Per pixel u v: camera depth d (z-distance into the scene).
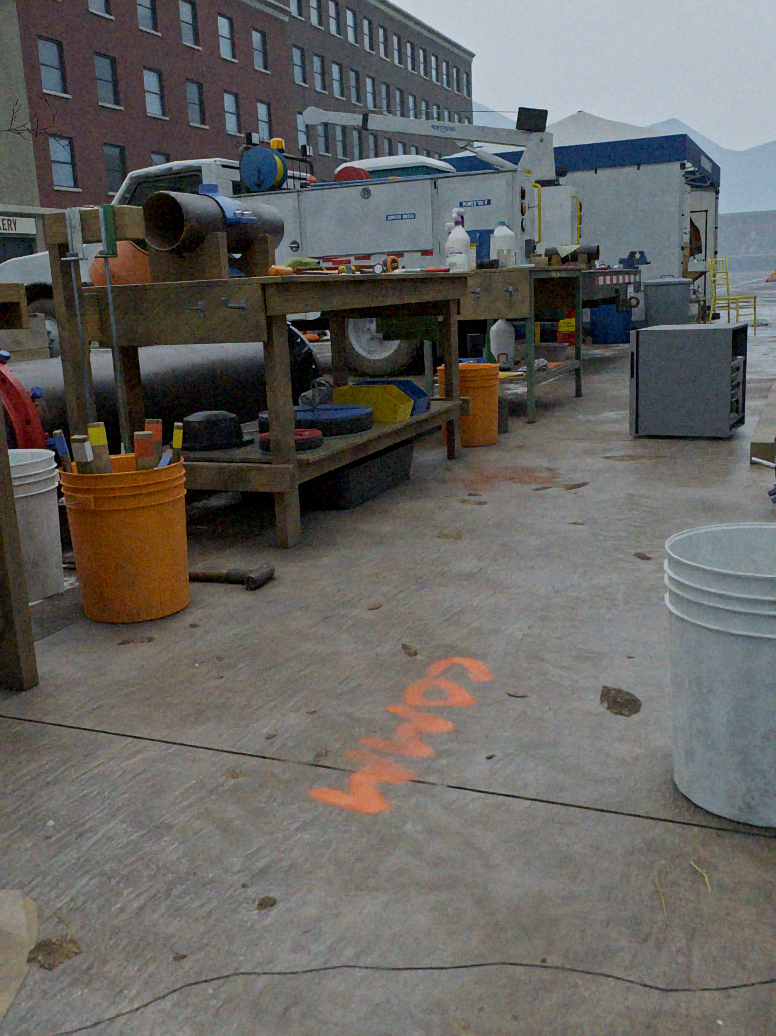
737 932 1.173
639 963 1.129
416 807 1.491
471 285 5.355
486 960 1.147
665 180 11.925
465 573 2.679
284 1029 1.056
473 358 5.986
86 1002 1.112
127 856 1.399
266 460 3.101
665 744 1.650
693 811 1.441
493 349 6.428
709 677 1.381
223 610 2.470
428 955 1.161
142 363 3.597
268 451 3.157
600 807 1.465
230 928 1.229
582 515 3.263
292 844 1.408
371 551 2.951
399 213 8.191
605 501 3.449
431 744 1.693
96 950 1.200
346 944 1.188
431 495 3.692
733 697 1.361
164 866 1.370
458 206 7.988
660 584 2.499
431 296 3.945
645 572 2.605
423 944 1.180
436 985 1.110
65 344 2.926
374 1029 1.049
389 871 1.330
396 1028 1.049
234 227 3.160
